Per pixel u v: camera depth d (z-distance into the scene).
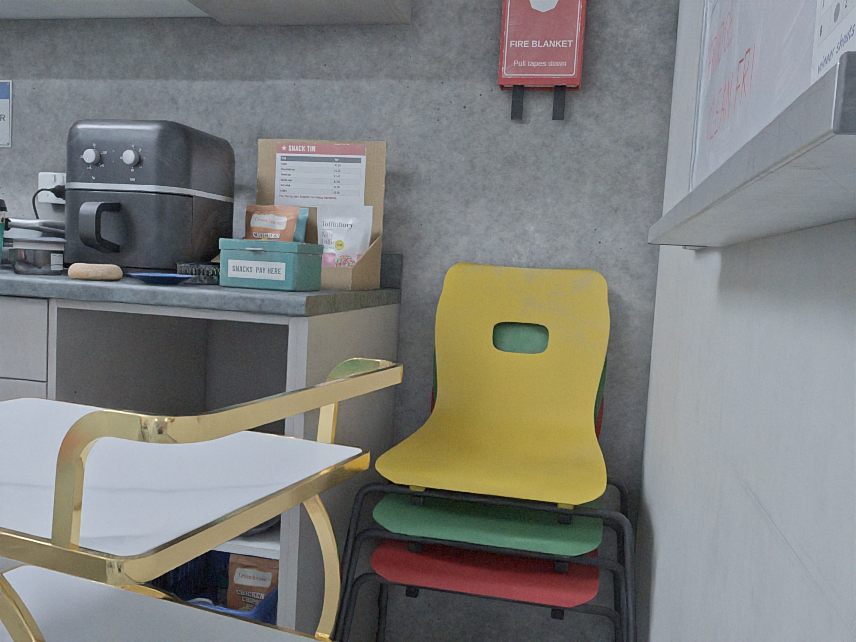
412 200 1.757
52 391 1.329
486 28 1.694
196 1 1.655
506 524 1.295
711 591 0.721
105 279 1.312
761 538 0.540
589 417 1.591
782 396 0.511
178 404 1.730
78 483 0.606
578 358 1.627
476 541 1.253
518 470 1.335
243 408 0.627
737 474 0.640
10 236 1.538
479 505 1.414
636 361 1.675
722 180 0.331
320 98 1.787
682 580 0.921
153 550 0.615
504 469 1.337
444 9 1.711
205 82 1.845
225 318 1.250
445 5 1.710
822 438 0.418
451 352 1.680
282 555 1.257
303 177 1.701
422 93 1.735
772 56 0.564
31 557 0.624
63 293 1.284
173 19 1.852
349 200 1.682
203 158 1.528
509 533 1.256
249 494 0.773
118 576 0.594
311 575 1.318
